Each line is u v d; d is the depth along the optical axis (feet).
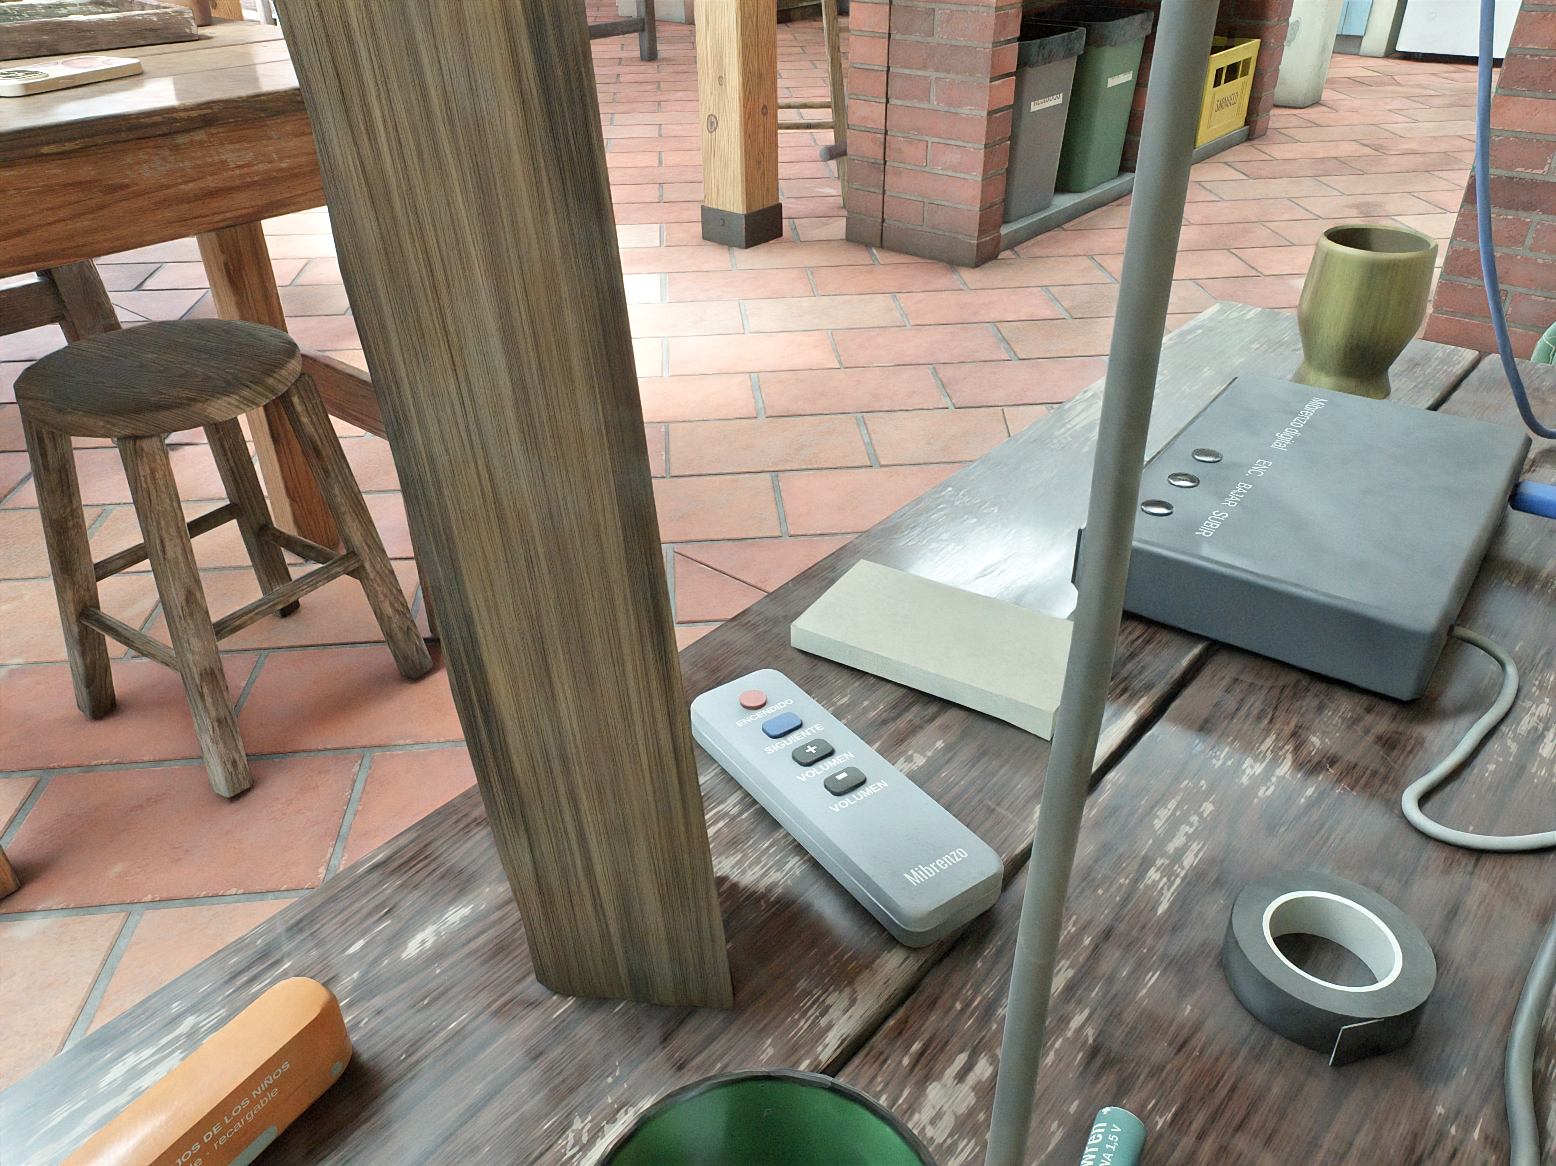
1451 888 1.441
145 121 3.440
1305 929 1.378
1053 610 1.962
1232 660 1.836
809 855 1.497
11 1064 3.555
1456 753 1.620
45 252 3.480
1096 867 1.473
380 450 7.057
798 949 1.371
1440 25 17.362
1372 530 1.866
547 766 1.133
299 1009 1.176
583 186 0.811
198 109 3.538
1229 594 1.792
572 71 0.769
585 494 0.955
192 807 4.470
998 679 1.719
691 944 1.248
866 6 9.484
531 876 1.217
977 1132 1.177
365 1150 1.172
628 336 0.870
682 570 5.862
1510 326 7.915
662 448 7.037
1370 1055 1.243
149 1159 1.052
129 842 4.320
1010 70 9.249
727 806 1.574
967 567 2.080
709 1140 0.955
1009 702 1.685
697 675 1.821
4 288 6.217
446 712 4.933
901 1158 0.899
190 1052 1.269
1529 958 1.352
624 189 12.201
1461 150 13.034
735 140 9.970
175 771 4.644
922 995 1.314
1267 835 1.517
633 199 11.865
